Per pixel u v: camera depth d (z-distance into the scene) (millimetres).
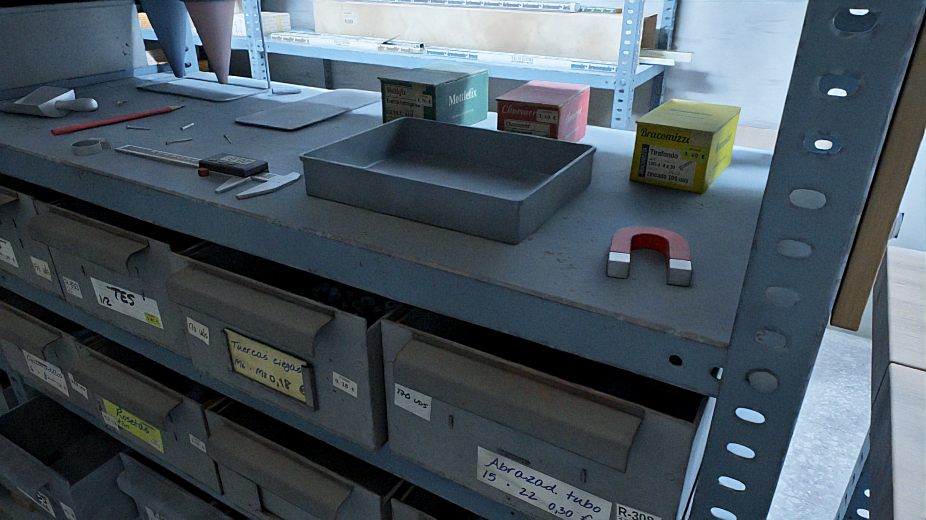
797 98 268
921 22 250
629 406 362
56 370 800
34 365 834
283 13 2498
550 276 401
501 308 400
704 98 1957
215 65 866
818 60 259
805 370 312
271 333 466
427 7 2097
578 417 363
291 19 2682
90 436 1013
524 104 608
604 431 354
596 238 453
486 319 410
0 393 947
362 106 818
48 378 826
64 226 609
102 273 637
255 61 2335
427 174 575
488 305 405
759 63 1842
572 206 508
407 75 696
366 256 446
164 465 773
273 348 513
